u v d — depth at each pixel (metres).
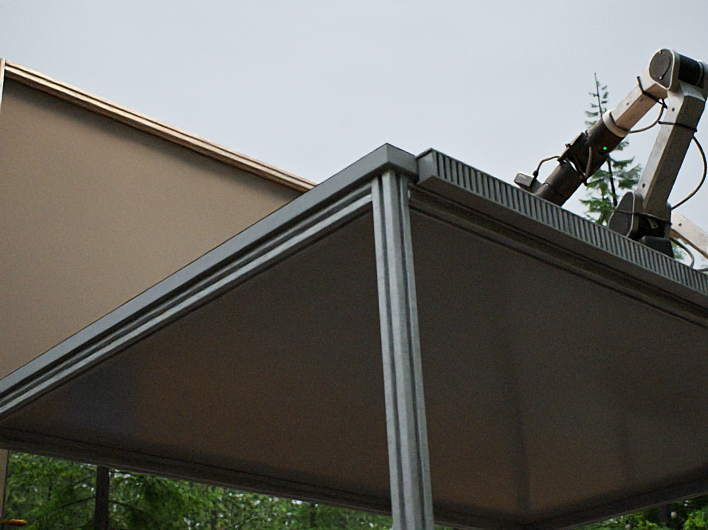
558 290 1.891
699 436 2.670
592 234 1.722
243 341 2.025
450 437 2.588
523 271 1.819
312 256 1.737
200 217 3.026
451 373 2.218
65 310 2.640
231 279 1.722
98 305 2.707
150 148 2.995
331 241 1.695
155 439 2.502
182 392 2.244
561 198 2.197
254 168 3.196
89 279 2.717
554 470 2.875
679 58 1.998
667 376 2.291
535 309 1.958
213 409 2.342
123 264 2.800
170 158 3.030
